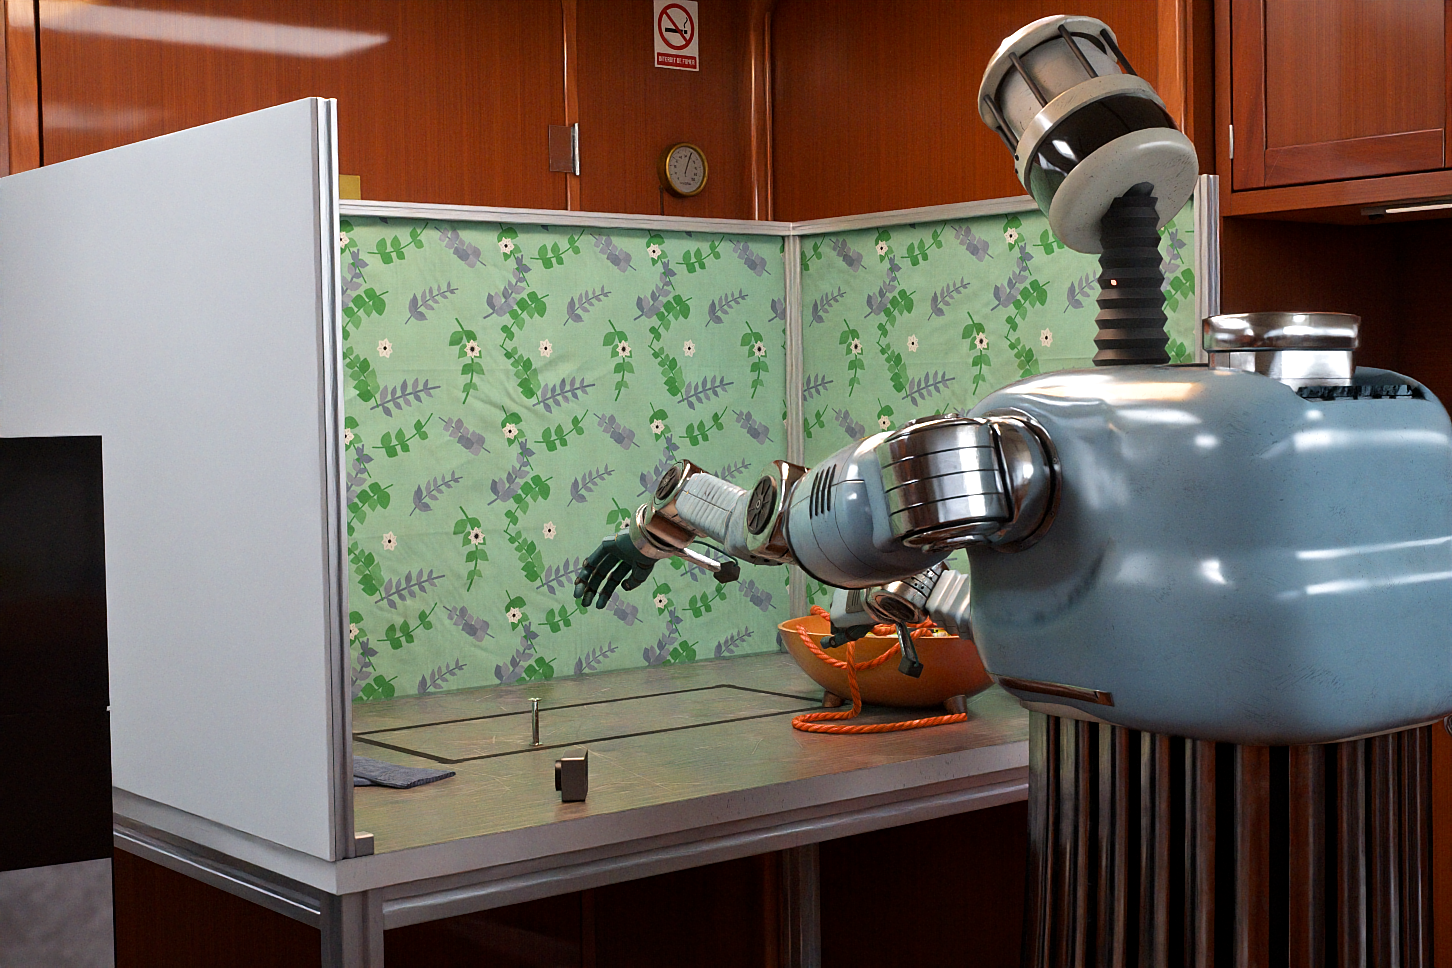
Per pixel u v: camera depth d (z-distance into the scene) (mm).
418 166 2997
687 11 3312
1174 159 1763
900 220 2963
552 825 1937
